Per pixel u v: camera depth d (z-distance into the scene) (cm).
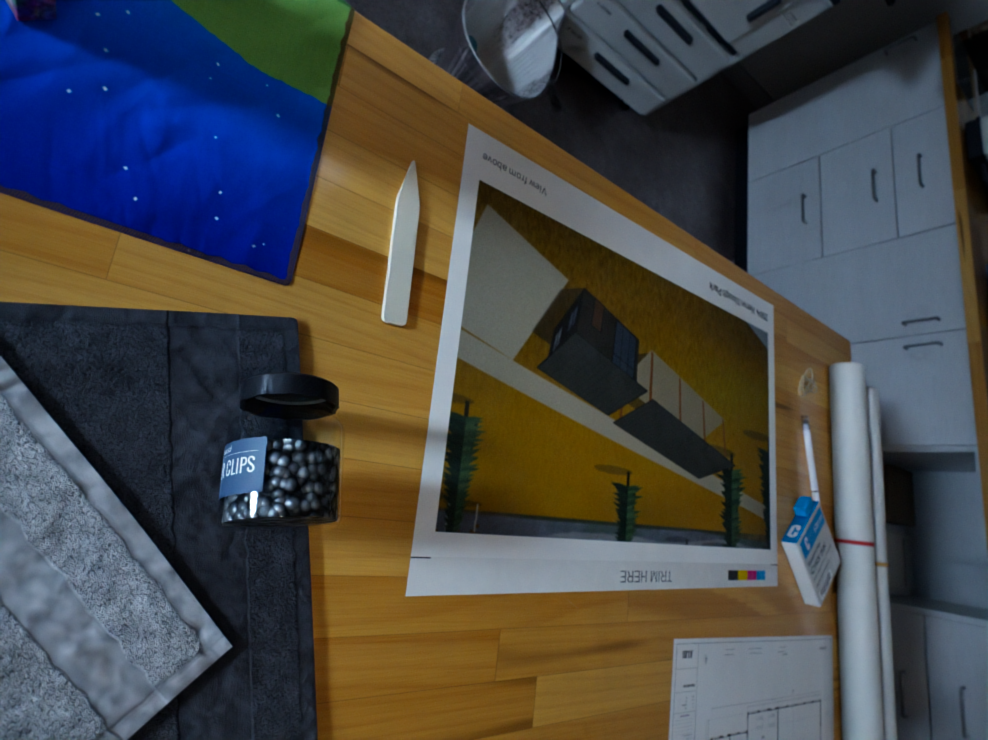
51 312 30.7
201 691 32.9
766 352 84.1
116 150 33.8
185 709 32.3
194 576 33.4
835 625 87.7
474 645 45.6
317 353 40.3
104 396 31.7
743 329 80.5
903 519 209.7
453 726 43.5
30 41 31.8
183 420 34.0
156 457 32.9
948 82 203.8
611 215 64.1
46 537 29.1
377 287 44.0
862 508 88.2
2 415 28.6
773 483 80.5
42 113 31.7
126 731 30.2
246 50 39.6
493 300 51.3
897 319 200.5
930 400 186.7
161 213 34.9
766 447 80.5
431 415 45.6
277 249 39.3
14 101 31.0
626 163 222.3
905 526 230.6
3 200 30.3
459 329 48.5
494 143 53.8
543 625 50.4
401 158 46.9
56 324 30.7
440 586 44.2
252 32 40.0
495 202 53.0
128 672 30.5
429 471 44.9
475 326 49.6
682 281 71.9
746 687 69.7
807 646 80.9
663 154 240.4
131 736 30.6
